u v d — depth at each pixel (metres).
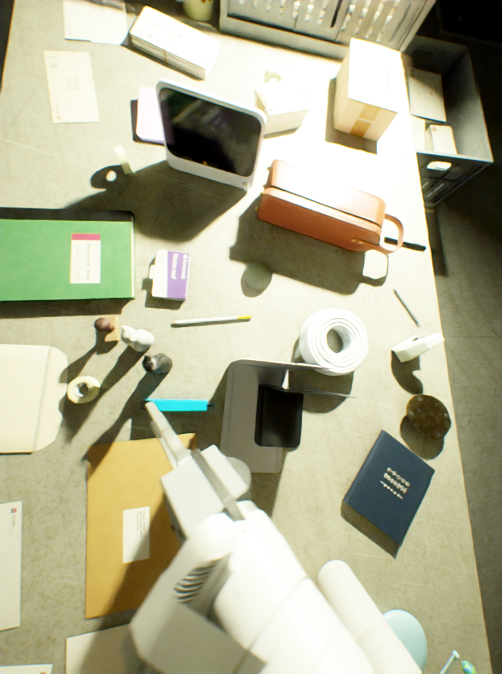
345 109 0.679
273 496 0.547
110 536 0.484
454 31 2.092
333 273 0.658
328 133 0.728
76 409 0.511
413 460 0.595
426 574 0.575
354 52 0.673
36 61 0.615
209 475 0.207
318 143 0.717
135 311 0.560
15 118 0.584
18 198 0.557
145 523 0.496
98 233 0.549
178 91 0.466
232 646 0.126
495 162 1.928
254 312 0.606
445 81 1.146
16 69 0.603
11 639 0.438
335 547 0.551
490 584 1.396
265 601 0.144
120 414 0.523
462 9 2.021
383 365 0.640
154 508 0.502
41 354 0.509
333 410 0.600
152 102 0.625
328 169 0.708
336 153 0.722
